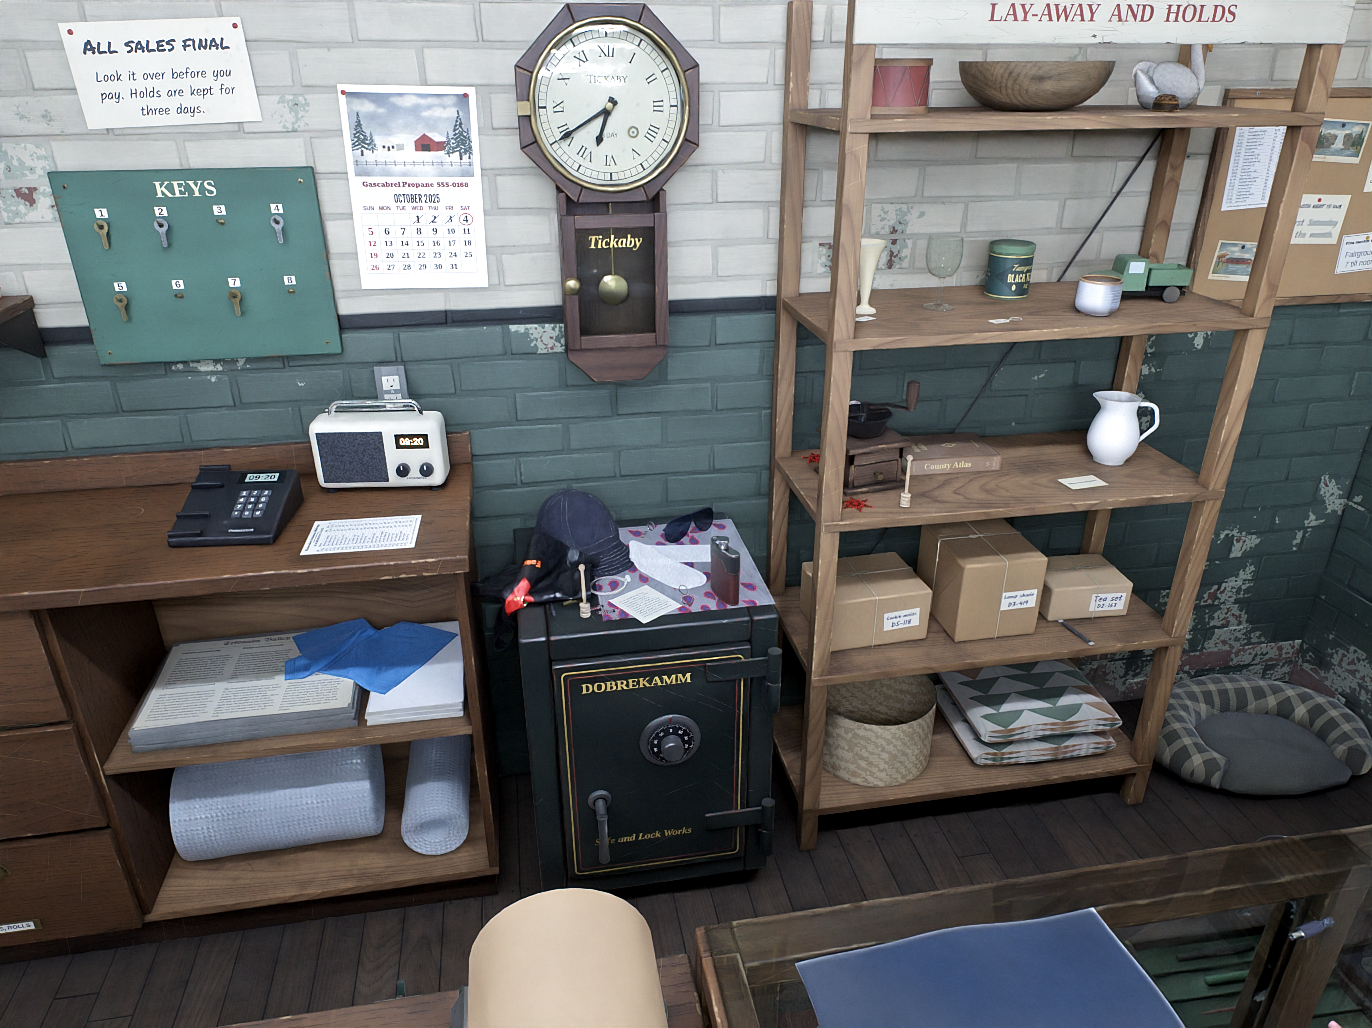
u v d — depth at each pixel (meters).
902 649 2.166
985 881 2.203
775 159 1.978
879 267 2.116
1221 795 2.458
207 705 1.916
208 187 1.790
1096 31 1.589
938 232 2.107
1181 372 2.372
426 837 2.172
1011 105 1.763
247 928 2.085
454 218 1.908
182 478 2.016
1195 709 2.613
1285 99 2.103
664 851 2.047
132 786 1.950
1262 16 1.628
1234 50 2.051
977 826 2.361
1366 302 2.381
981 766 2.365
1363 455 2.579
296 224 1.845
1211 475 2.033
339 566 1.687
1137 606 2.333
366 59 1.769
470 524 1.872
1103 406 2.139
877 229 2.078
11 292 1.828
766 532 2.356
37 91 1.700
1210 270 2.248
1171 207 2.130
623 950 0.723
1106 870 0.971
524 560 1.911
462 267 1.951
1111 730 2.491
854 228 1.662
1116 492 2.037
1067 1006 0.822
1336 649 2.719
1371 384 2.491
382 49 1.767
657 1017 0.696
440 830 2.200
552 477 2.190
